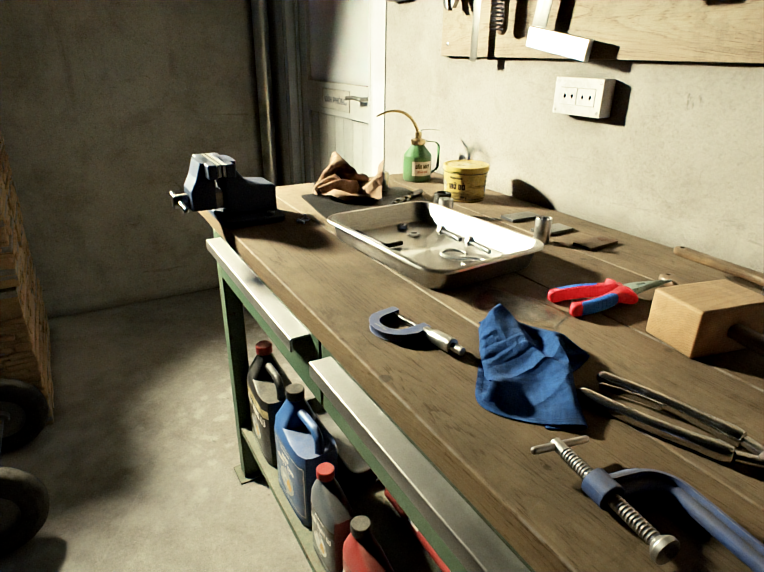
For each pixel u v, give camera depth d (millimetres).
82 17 2202
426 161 1460
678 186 974
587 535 398
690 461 473
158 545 1387
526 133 1270
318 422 1241
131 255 2629
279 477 1305
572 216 1187
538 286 825
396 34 1659
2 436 1579
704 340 623
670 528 404
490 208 1239
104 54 2285
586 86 1063
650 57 953
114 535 1414
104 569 1321
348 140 2227
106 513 1480
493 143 1375
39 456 1683
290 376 2119
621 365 617
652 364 620
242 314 1410
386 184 1374
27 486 1313
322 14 2225
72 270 2520
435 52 1509
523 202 1293
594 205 1141
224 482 1594
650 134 1002
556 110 1138
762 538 397
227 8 2457
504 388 546
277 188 1390
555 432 506
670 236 1006
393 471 583
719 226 924
